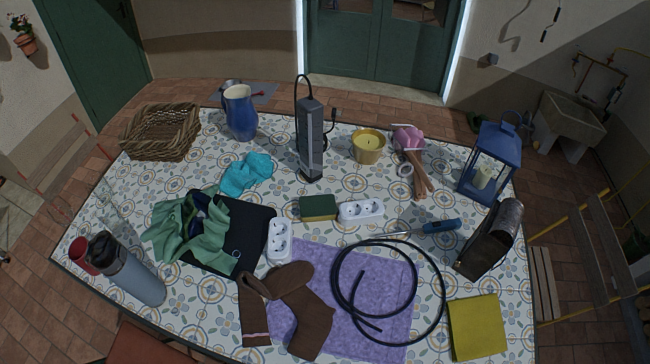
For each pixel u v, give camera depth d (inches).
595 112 73.88
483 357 19.58
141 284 19.02
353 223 28.78
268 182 32.89
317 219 29.19
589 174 76.98
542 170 76.89
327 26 91.29
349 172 34.12
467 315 22.24
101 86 81.80
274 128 39.33
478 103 91.10
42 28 49.24
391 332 21.87
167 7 83.82
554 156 82.25
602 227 26.04
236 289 24.36
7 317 37.95
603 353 37.23
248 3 81.04
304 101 26.18
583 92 70.85
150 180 32.74
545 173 76.12
